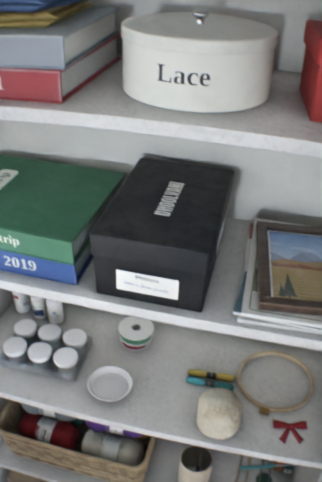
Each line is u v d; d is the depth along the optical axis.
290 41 0.725
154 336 1.100
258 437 0.887
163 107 0.580
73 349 1.005
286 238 0.834
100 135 0.902
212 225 0.707
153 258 0.676
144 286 0.707
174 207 0.745
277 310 0.693
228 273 0.794
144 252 0.674
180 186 0.798
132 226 0.699
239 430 0.900
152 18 0.623
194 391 0.976
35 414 1.192
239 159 0.862
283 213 0.900
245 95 0.575
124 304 0.727
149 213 0.729
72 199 0.808
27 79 0.581
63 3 0.594
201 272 0.669
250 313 0.692
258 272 0.748
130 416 0.922
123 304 0.727
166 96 0.570
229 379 0.992
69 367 0.977
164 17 0.631
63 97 0.602
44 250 0.730
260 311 0.696
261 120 0.562
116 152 0.914
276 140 0.527
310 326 0.679
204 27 0.576
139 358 1.045
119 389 0.967
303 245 0.818
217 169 0.853
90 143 0.916
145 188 0.790
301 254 0.797
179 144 0.874
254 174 0.871
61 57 0.560
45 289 0.749
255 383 0.995
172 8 0.740
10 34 0.557
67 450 1.068
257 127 0.543
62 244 0.713
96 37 0.673
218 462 1.190
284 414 0.931
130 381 0.974
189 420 0.918
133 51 0.572
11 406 1.181
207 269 0.666
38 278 0.770
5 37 0.558
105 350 1.061
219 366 1.032
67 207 0.787
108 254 0.691
